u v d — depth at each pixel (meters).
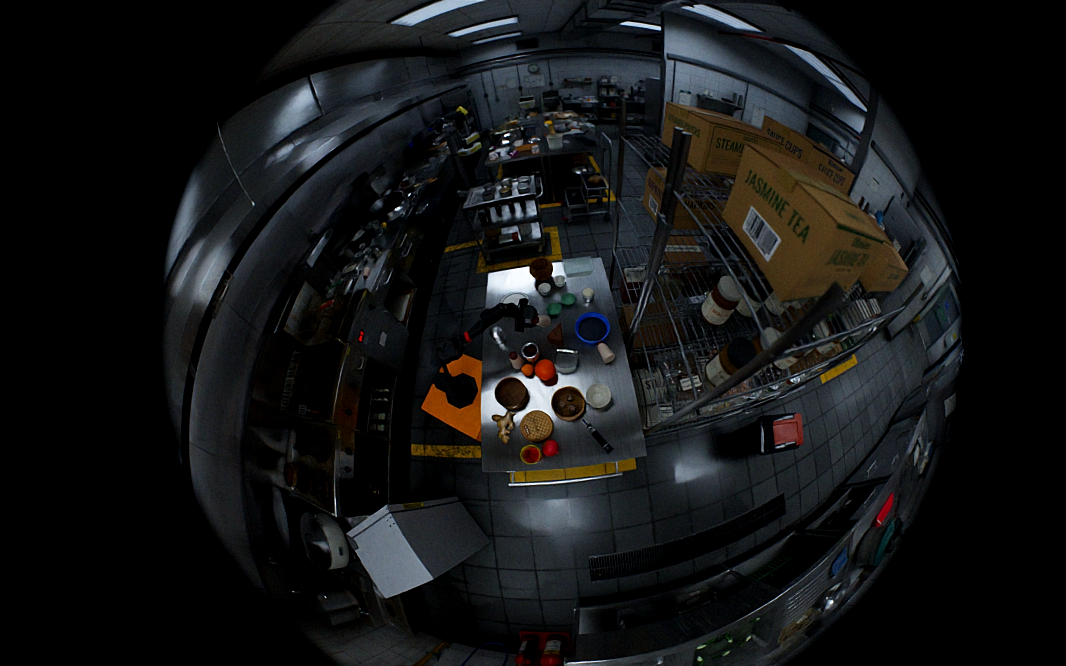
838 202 0.205
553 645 0.746
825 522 0.754
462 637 0.825
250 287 0.850
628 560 1.253
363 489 1.323
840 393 1.522
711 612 0.539
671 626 0.547
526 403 1.145
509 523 1.473
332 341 1.308
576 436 1.050
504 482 1.640
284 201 1.044
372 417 1.724
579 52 3.780
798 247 0.267
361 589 0.715
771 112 2.208
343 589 0.603
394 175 2.882
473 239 3.061
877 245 0.181
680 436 1.691
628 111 5.534
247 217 0.401
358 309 1.506
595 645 0.519
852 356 1.674
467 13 1.048
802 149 0.433
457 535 1.141
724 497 1.381
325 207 1.707
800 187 0.218
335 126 1.014
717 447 1.596
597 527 1.420
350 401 1.297
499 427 1.077
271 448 0.829
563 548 1.353
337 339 1.306
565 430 1.068
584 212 3.131
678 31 1.372
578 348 1.264
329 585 0.528
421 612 0.936
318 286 1.671
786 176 0.237
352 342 1.414
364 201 2.292
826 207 0.186
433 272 2.846
